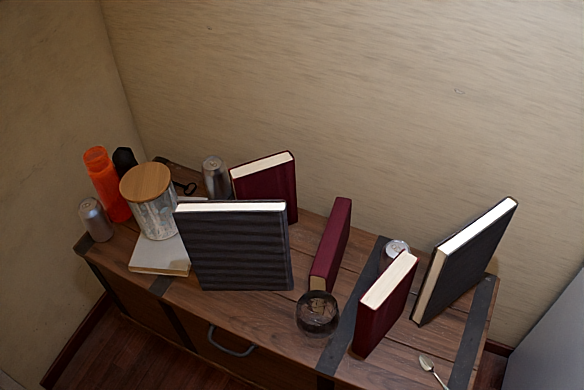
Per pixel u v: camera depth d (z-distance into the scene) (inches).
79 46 39.63
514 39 27.78
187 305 39.08
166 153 54.06
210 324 38.27
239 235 34.04
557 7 24.93
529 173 34.99
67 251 47.50
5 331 39.65
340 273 42.23
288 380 43.03
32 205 40.38
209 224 32.83
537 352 42.73
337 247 37.54
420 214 43.69
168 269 40.19
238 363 46.11
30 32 32.92
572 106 29.30
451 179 38.92
